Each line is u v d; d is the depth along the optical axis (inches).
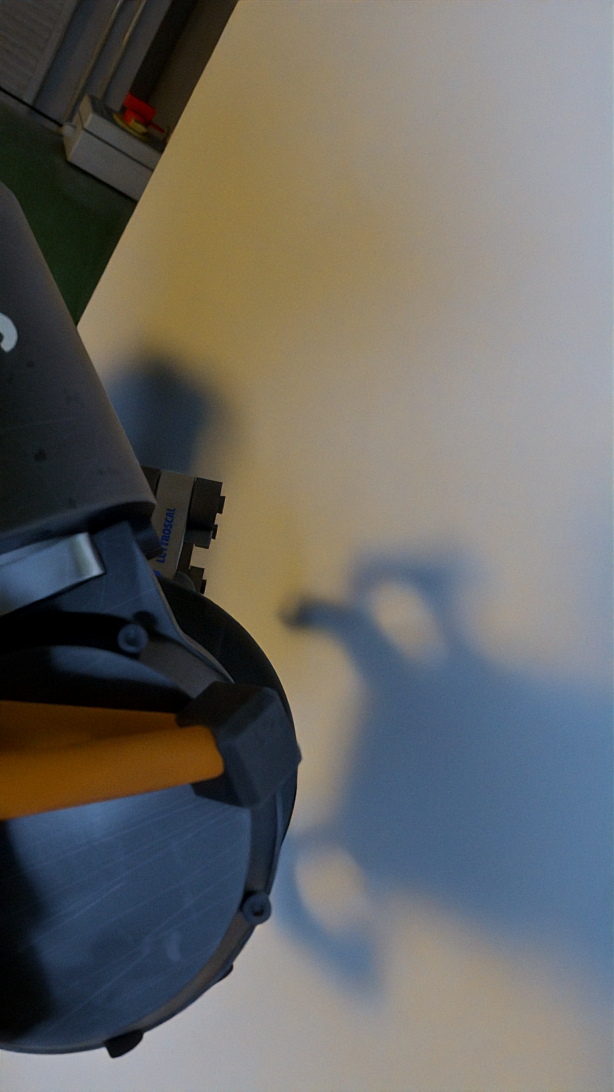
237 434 17.65
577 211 11.92
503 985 9.28
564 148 12.52
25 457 4.32
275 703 4.17
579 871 8.99
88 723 4.16
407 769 11.28
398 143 16.15
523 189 12.96
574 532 10.34
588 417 10.69
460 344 13.02
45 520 4.28
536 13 14.02
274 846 4.88
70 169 55.06
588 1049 8.37
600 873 8.81
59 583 4.72
